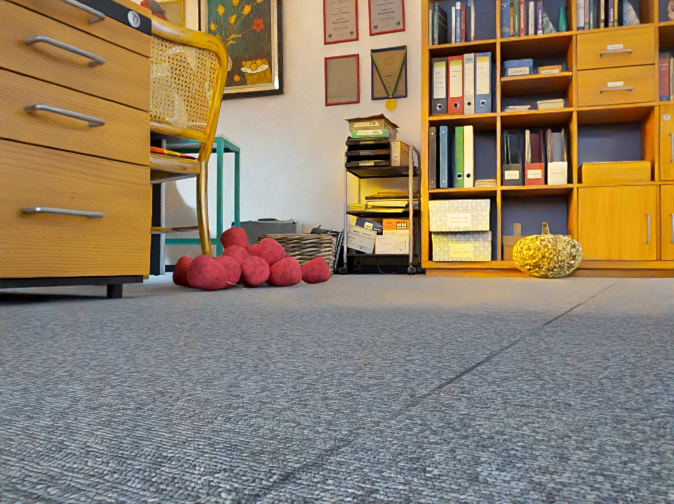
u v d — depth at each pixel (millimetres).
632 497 185
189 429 260
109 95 1133
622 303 1053
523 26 2963
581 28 2890
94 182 1101
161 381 364
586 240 2840
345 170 3429
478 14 3337
